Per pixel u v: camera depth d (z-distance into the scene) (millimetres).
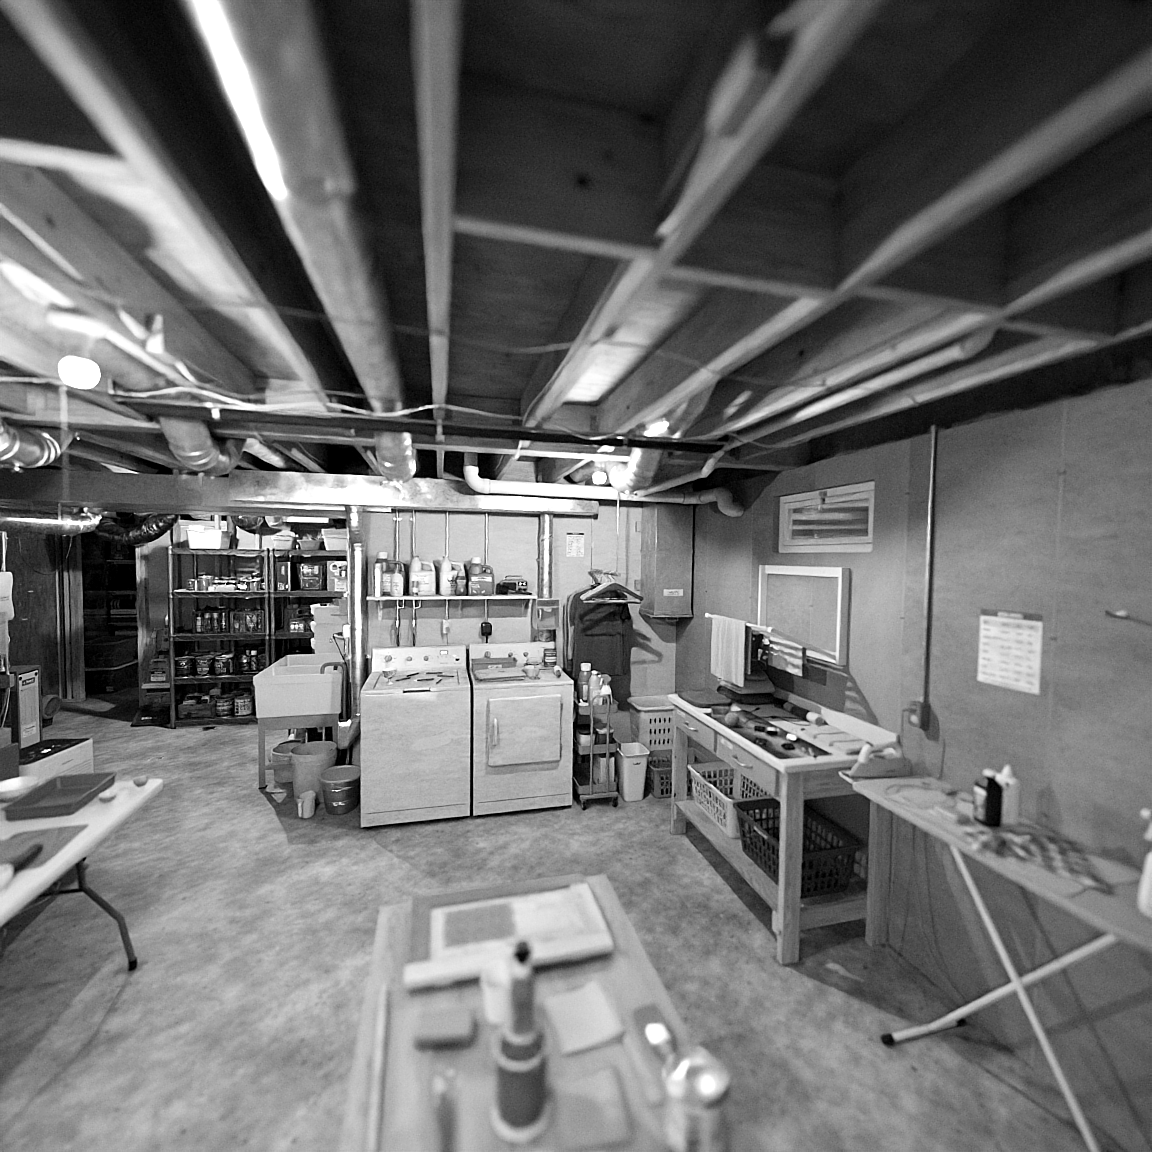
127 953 2254
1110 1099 1656
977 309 1166
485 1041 1162
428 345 1995
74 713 5809
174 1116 1678
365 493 3658
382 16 778
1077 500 1742
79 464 3685
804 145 1010
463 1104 1029
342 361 2173
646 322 1777
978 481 2062
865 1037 1985
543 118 898
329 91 691
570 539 4430
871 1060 1894
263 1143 1604
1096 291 1280
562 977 1341
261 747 3996
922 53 824
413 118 959
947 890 2187
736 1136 978
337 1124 1660
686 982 2231
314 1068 1839
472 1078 1080
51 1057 1869
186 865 3019
